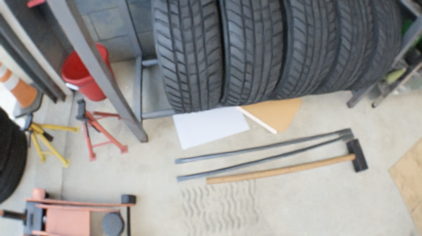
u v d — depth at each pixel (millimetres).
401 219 769
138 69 1074
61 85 1056
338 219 806
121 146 946
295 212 834
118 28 1049
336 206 837
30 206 699
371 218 793
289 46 608
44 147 959
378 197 843
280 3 581
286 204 854
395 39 615
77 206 821
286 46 615
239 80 629
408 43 624
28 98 1055
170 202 858
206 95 659
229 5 521
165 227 803
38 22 784
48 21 866
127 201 789
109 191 868
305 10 547
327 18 560
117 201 848
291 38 590
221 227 808
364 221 789
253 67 607
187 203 858
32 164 905
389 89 953
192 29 525
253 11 526
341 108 1111
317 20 554
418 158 931
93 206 828
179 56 543
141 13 1003
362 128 1045
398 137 1013
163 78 607
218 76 608
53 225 653
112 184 886
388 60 671
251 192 884
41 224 669
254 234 792
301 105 1115
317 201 855
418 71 1079
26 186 841
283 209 843
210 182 879
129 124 809
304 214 828
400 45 666
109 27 1026
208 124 1039
